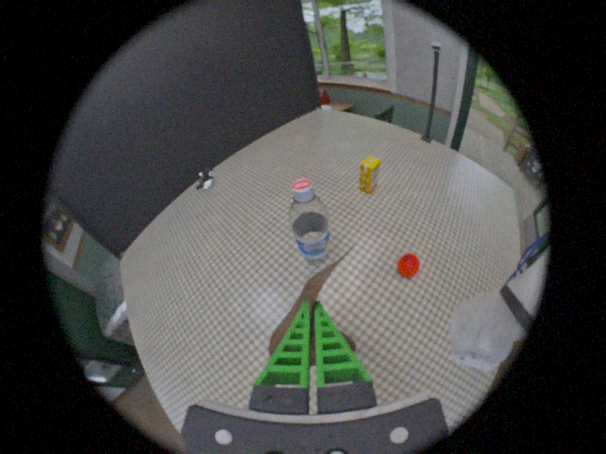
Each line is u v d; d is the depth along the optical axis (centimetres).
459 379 17.8
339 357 7.1
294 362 7.3
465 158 56.2
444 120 90.0
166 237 59.6
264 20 44.2
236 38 45.3
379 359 27.4
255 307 39.2
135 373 79.4
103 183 41.6
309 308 11.0
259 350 33.1
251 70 62.3
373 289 36.5
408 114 112.8
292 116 96.6
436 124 98.7
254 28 45.5
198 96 54.9
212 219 59.2
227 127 74.0
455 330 24.1
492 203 39.8
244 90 67.5
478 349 15.7
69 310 47.1
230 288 43.0
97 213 43.5
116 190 48.0
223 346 34.3
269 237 50.1
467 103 68.0
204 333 36.6
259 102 77.1
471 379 16.2
